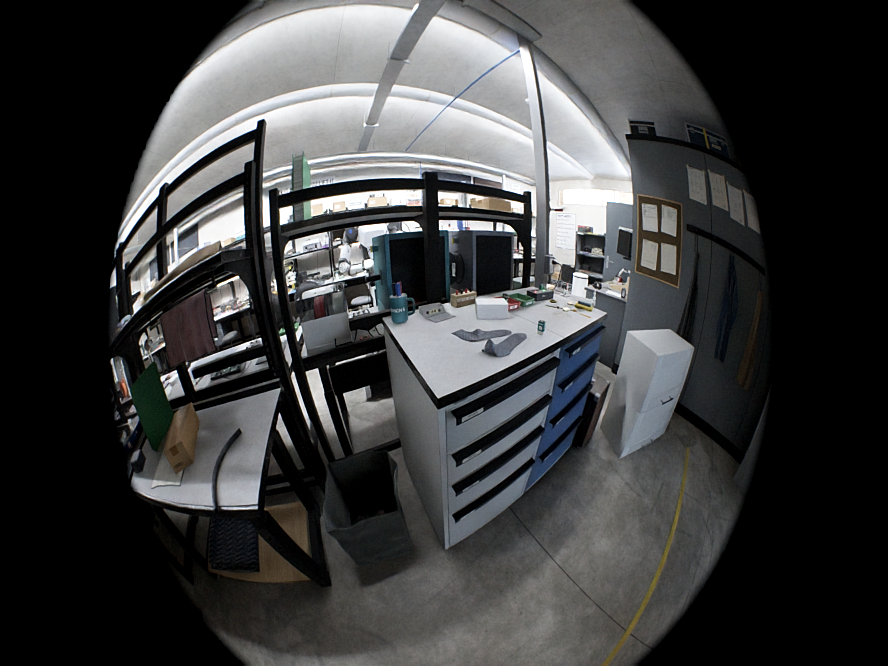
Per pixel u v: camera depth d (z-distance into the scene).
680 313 1.111
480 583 0.685
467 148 3.701
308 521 0.816
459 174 4.425
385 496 1.092
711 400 0.700
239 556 0.407
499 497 0.881
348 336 1.071
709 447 0.576
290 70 0.763
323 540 0.822
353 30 0.654
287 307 0.768
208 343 0.359
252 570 0.394
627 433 1.046
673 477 0.696
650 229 1.272
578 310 0.983
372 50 0.964
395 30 0.779
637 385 0.997
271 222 0.631
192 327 0.312
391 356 0.936
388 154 3.054
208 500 0.225
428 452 0.670
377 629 0.460
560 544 0.763
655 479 0.793
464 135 3.092
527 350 0.653
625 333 1.819
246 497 0.307
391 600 0.608
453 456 0.580
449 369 0.587
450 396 0.499
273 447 0.706
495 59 1.163
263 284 0.682
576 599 0.460
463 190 1.028
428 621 0.526
